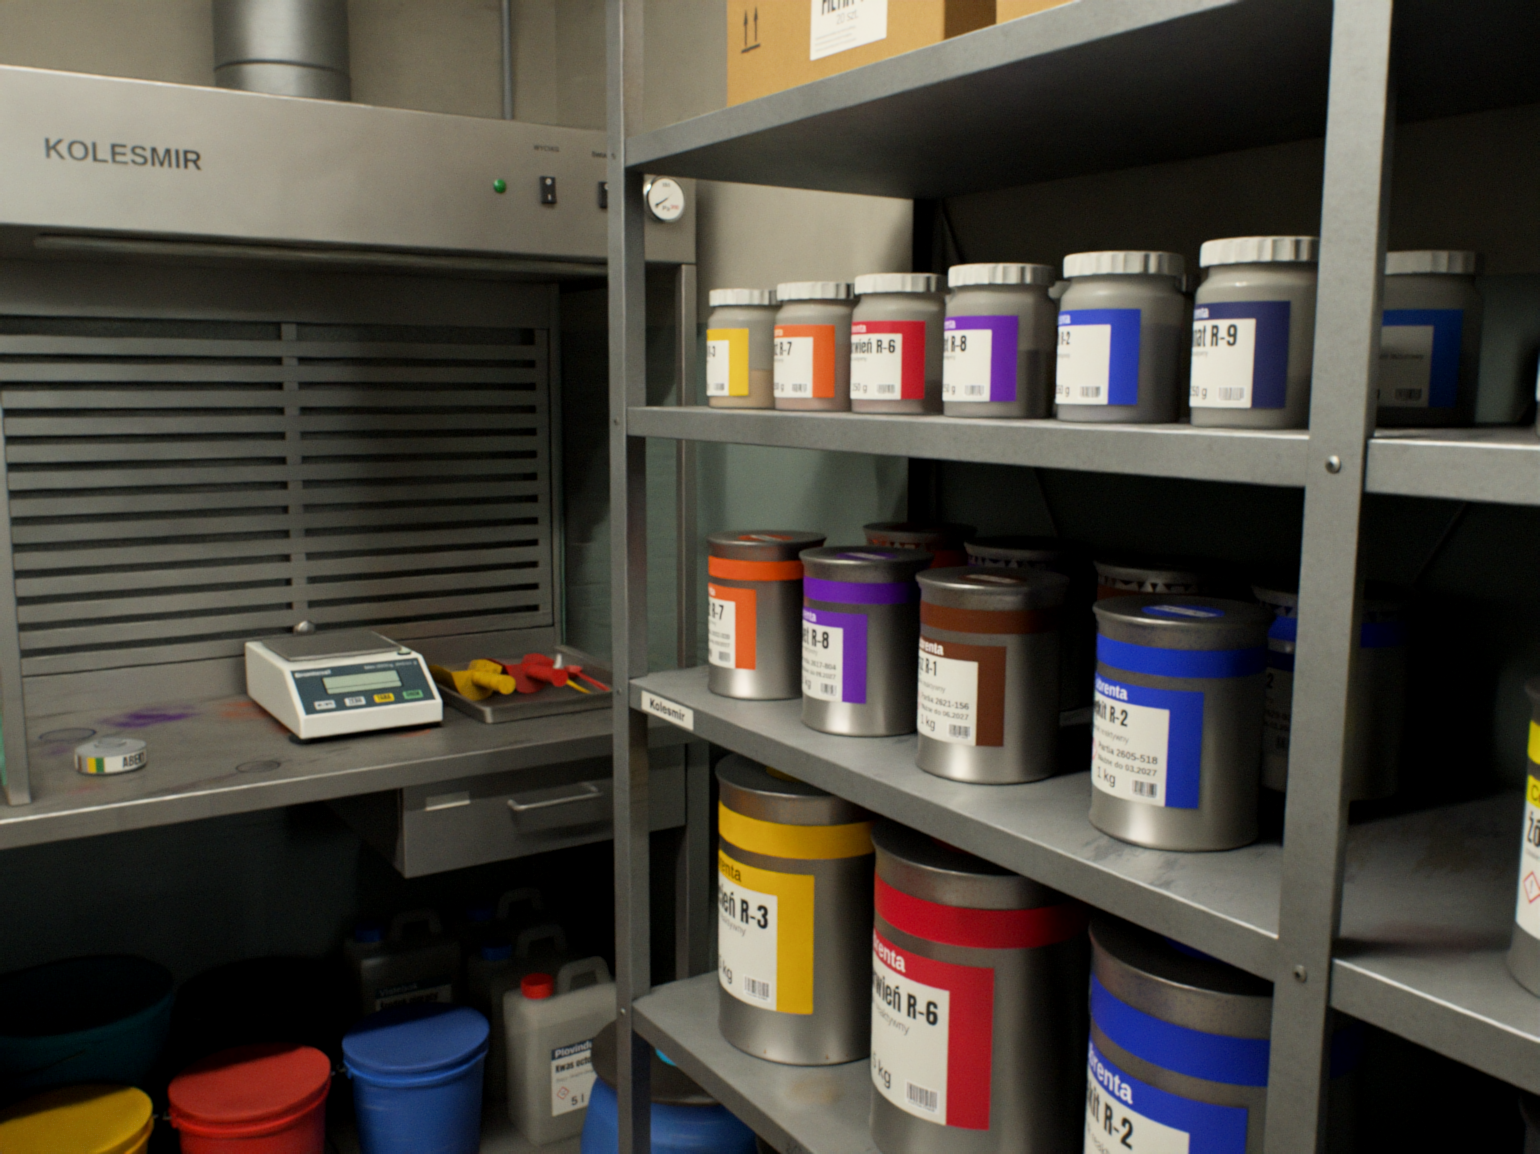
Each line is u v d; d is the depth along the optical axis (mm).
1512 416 1131
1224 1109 968
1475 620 1170
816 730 1319
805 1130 1325
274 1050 2105
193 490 2222
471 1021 2205
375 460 2376
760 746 1313
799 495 2009
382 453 2338
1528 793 763
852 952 1441
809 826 1412
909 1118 1249
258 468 2231
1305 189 1276
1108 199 1477
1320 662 790
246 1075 2029
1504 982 770
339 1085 2402
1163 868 950
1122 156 1360
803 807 1410
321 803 2512
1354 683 808
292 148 1734
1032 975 1203
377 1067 2055
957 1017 1209
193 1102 1948
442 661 2442
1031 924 1195
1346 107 750
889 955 1253
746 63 1401
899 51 1186
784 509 2045
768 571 1423
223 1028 2227
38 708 2098
